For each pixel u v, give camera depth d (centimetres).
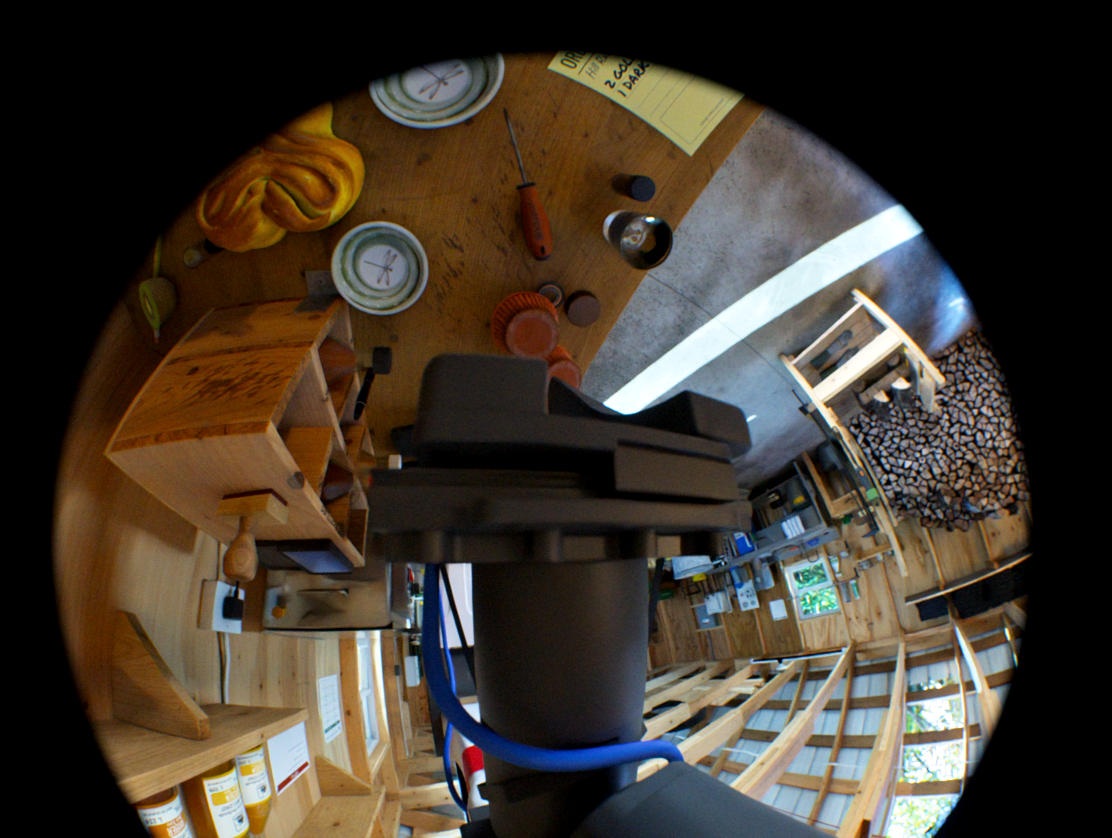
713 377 135.6
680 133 7.2
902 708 103.1
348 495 31.1
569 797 5.6
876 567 189.6
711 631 417.9
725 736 161.2
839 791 103.6
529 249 18.1
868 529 195.3
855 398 91.4
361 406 25.8
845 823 36.1
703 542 5.6
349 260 15.2
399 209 12.9
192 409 9.8
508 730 6.2
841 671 166.9
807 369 110.6
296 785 38.4
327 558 29.1
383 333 24.5
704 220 55.4
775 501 267.4
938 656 101.7
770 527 274.9
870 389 75.7
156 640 15.5
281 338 14.4
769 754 104.1
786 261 62.4
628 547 5.2
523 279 22.1
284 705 45.5
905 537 157.6
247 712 24.0
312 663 65.8
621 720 6.1
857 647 196.8
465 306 24.0
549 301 25.0
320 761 51.6
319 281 16.1
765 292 79.9
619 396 148.8
